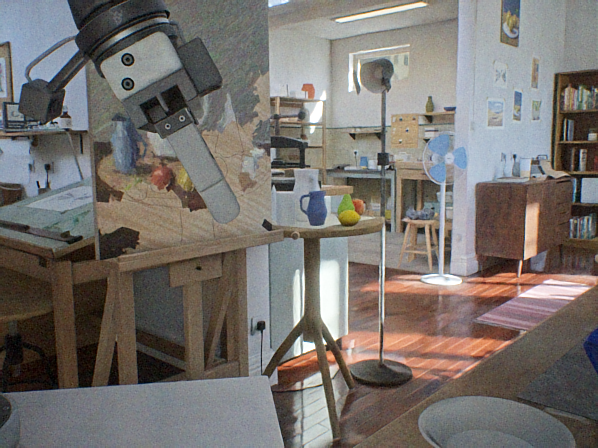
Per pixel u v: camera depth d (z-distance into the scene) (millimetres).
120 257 1443
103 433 606
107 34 376
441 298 4043
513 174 5341
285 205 2084
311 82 8019
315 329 2248
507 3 4920
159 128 382
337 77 8294
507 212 4615
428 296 4101
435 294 4153
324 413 2320
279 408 2368
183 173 1656
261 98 1866
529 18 5372
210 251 1662
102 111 1452
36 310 1996
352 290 4295
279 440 588
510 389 439
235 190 1813
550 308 3746
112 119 1474
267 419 633
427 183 7458
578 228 5992
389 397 2460
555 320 610
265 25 1853
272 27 6758
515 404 370
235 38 1763
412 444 360
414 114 7470
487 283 4467
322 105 7598
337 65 8272
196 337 1769
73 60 406
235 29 1760
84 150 3297
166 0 1567
